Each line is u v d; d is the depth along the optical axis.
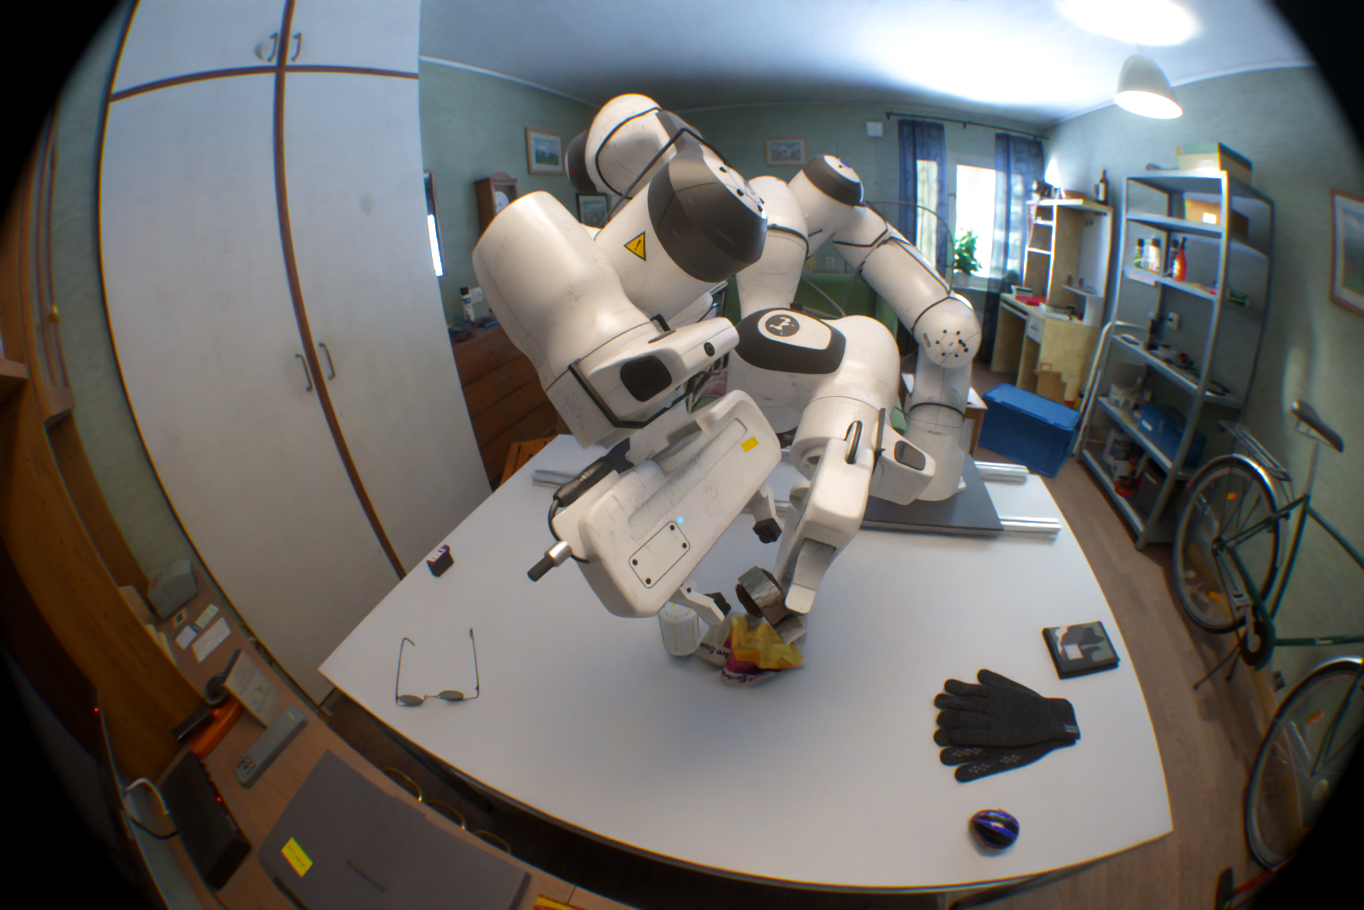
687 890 0.686
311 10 0.513
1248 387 0.877
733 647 0.535
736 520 0.865
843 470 0.282
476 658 0.579
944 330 0.613
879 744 0.435
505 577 0.742
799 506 0.390
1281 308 0.599
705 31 1.827
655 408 0.281
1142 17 0.491
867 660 0.552
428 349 1.466
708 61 2.329
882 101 3.036
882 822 0.343
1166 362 1.324
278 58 0.520
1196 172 0.759
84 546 0.162
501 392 2.123
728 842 0.348
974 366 3.753
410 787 0.862
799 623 0.305
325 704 1.026
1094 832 0.228
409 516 1.439
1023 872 0.229
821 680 0.534
